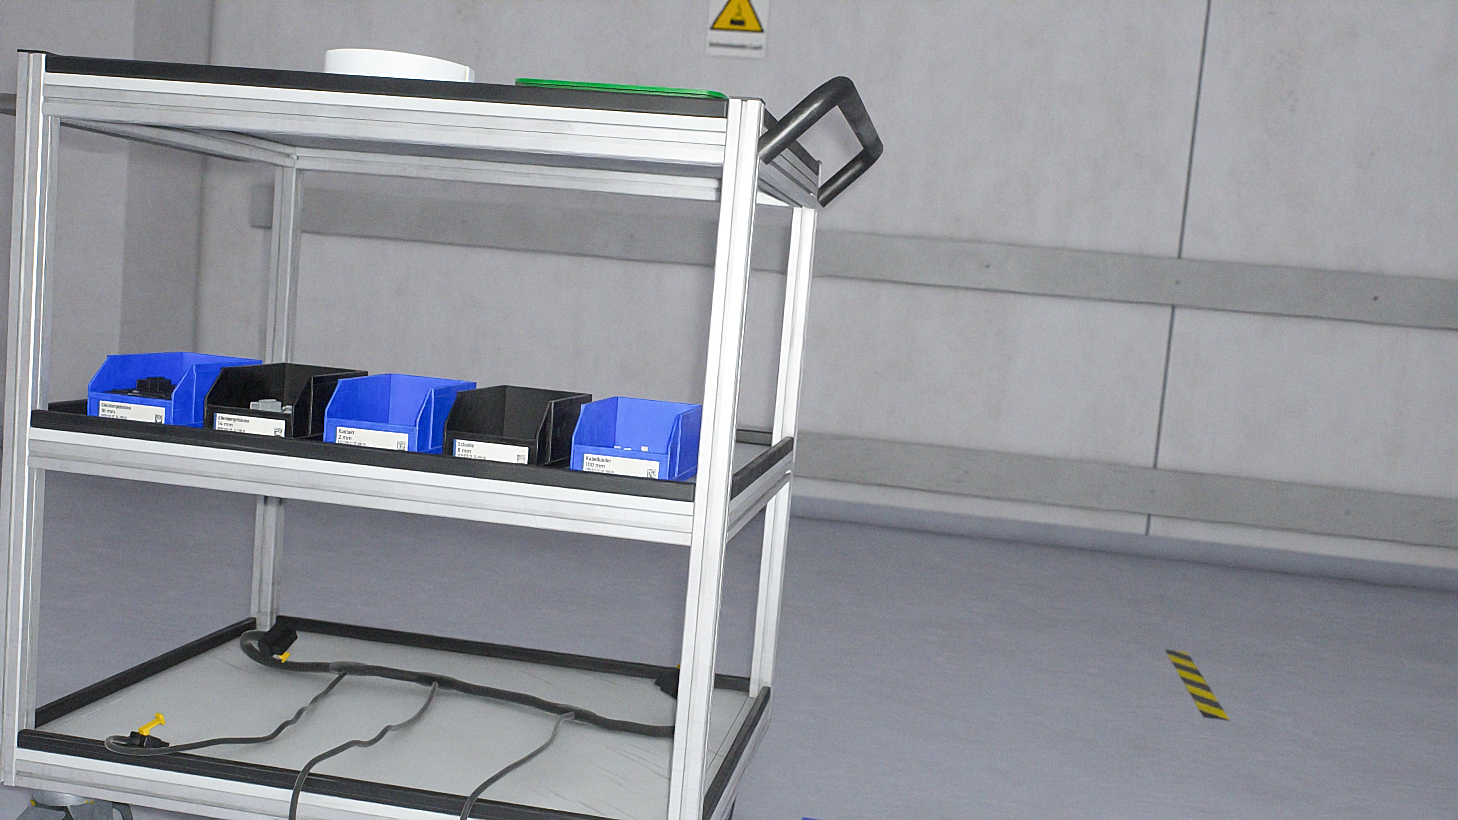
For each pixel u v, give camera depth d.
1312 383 4.247
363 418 1.456
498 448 1.340
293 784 1.355
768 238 4.474
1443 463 4.201
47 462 1.374
